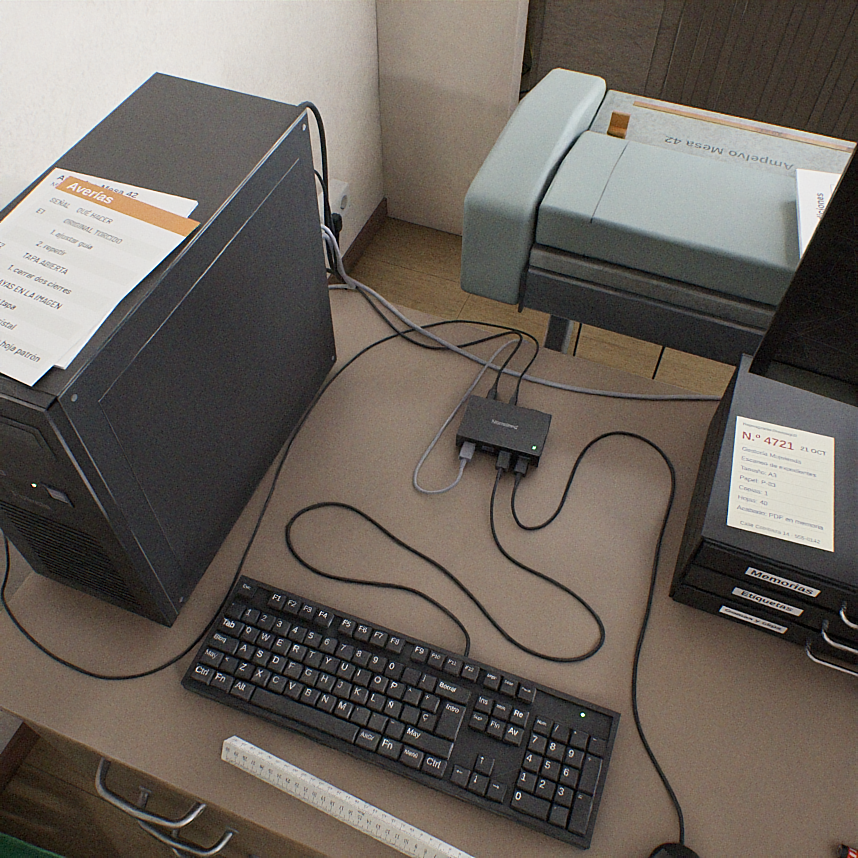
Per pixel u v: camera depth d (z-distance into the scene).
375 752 0.833
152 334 0.705
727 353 1.139
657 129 1.317
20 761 1.532
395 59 2.093
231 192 0.759
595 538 0.999
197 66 1.416
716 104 1.955
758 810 0.816
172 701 0.876
